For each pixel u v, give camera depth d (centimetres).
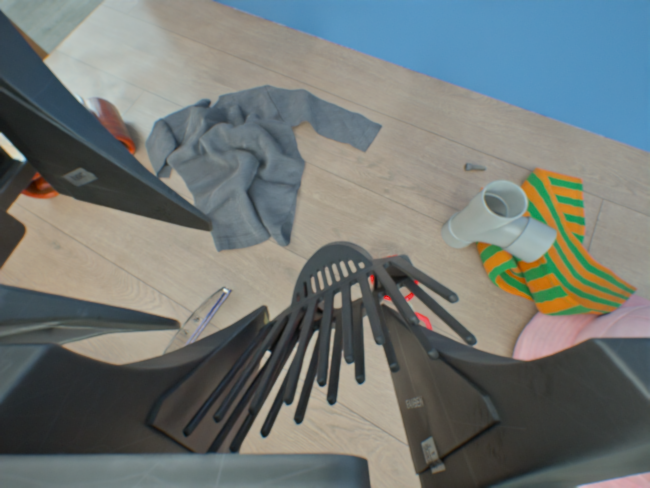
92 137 10.3
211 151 41.8
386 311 12.7
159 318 11.1
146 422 5.1
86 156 10.7
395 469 31.9
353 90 48.4
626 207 39.5
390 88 48.1
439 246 39.4
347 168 43.9
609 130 41.8
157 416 5.3
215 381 8.0
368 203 41.9
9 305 7.6
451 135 44.6
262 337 10.8
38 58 9.0
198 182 43.4
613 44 33.2
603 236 38.5
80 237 42.9
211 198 41.2
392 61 49.3
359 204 41.9
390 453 32.4
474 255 38.7
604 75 36.2
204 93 50.0
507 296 36.9
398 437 32.8
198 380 6.9
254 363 7.9
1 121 9.7
